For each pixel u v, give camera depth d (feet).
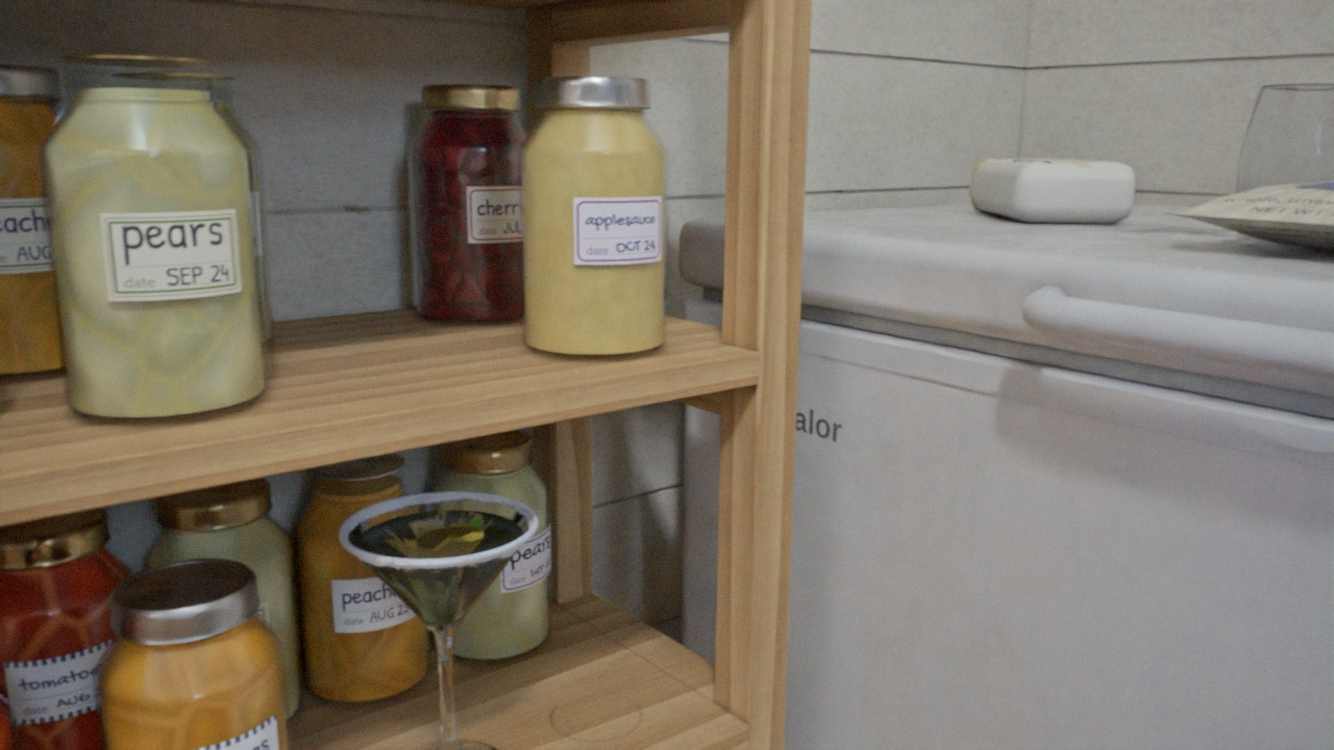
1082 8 4.130
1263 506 1.825
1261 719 1.874
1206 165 3.841
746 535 2.388
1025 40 4.319
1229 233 2.624
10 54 2.151
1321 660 1.783
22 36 2.159
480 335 2.424
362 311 2.724
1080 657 2.142
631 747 2.363
